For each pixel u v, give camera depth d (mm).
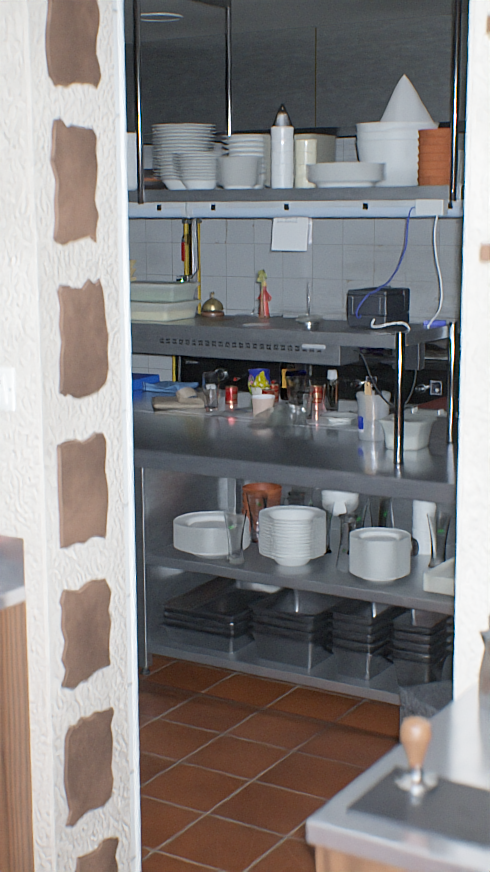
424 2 5791
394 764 1795
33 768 2714
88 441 2685
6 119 2497
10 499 2638
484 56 1994
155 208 5124
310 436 4761
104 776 2825
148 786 3808
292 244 5186
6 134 2503
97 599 2750
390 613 4362
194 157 4910
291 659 4422
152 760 3986
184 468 4436
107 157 2670
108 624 2794
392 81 6343
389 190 4337
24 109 2471
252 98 6758
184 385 5943
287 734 4174
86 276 2644
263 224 8016
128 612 2877
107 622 2789
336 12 6063
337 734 4172
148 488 4608
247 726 4240
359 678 4298
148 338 4873
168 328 4641
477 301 2057
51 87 2507
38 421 2569
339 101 6505
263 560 4527
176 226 8351
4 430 2619
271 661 4476
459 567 2142
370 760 3977
